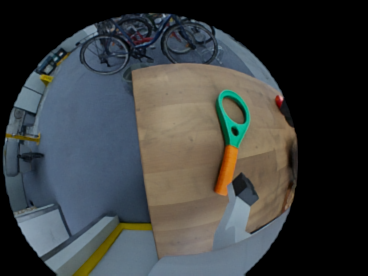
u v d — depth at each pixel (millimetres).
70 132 1120
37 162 1364
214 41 361
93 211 1034
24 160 884
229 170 93
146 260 441
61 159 1146
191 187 114
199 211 111
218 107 101
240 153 103
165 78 121
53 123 1238
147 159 123
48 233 686
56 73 1549
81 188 1064
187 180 115
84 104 1093
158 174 121
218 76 106
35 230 469
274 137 85
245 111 93
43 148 1294
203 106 112
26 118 1168
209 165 111
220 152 109
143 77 126
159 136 121
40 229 573
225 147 103
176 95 118
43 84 1393
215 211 107
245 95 98
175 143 118
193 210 113
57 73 1516
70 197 1108
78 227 1096
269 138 89
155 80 123
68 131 1130
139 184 945
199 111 113
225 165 96
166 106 120
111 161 995
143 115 125
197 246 109
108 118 1013
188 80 115
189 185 115
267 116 88
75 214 1097
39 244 390
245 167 101
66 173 1120
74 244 393
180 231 114
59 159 1157
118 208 978
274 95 72
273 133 85
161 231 118
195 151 114
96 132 1035
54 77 1532
